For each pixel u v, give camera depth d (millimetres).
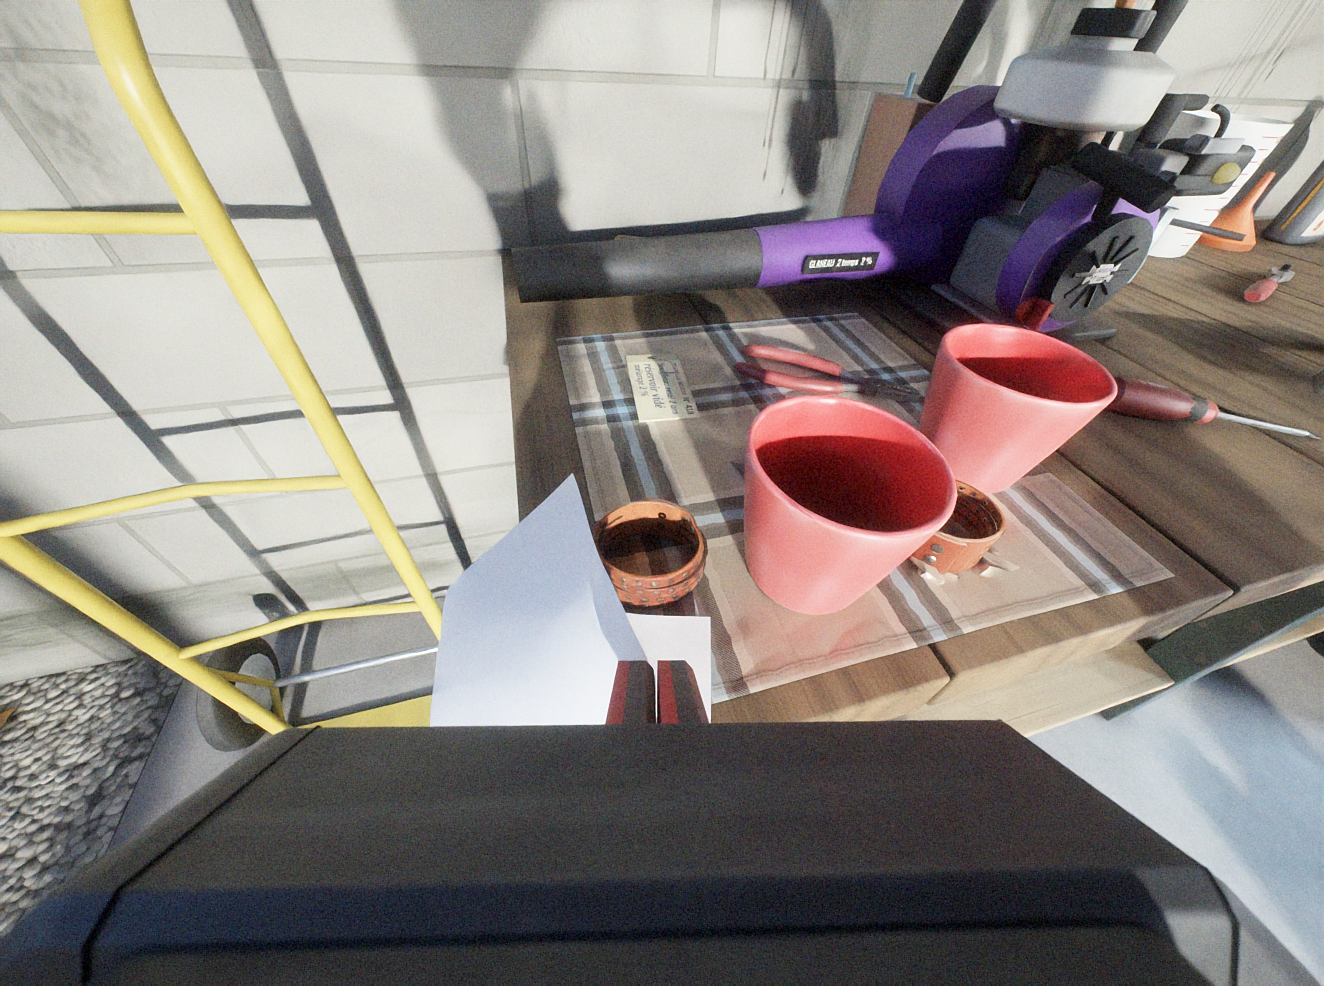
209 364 679
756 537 263
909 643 276
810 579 248
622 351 499
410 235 639
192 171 347
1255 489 391
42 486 730
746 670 260
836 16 605
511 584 229
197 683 732
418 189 608
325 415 499
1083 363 339
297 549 946
